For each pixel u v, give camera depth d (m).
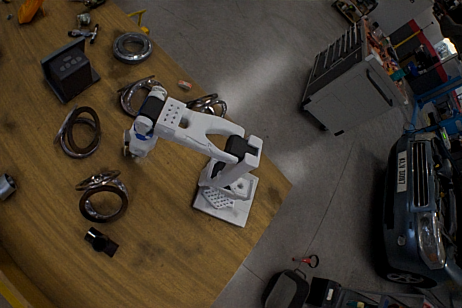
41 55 0.431
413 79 5.100
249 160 0.318
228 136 0.340
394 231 1.639
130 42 0.571
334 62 1.792
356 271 1.904
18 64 0.391
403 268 1.606
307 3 3.296
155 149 0.524
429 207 1.436
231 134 0.332
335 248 1.845
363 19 1.683
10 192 0.315
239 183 0.506
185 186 0.532
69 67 0.381
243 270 1.403
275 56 2.242
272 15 2.538
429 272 1.394
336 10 4.000
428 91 4.737
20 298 0.230
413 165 1.805
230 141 0.323
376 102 1.546
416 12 4.029
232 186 0.493
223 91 1.767
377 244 2.190
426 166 1.644
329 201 1.968
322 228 1.834
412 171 1.739
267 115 1.908
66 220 0.382
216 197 0.527
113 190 0.383
